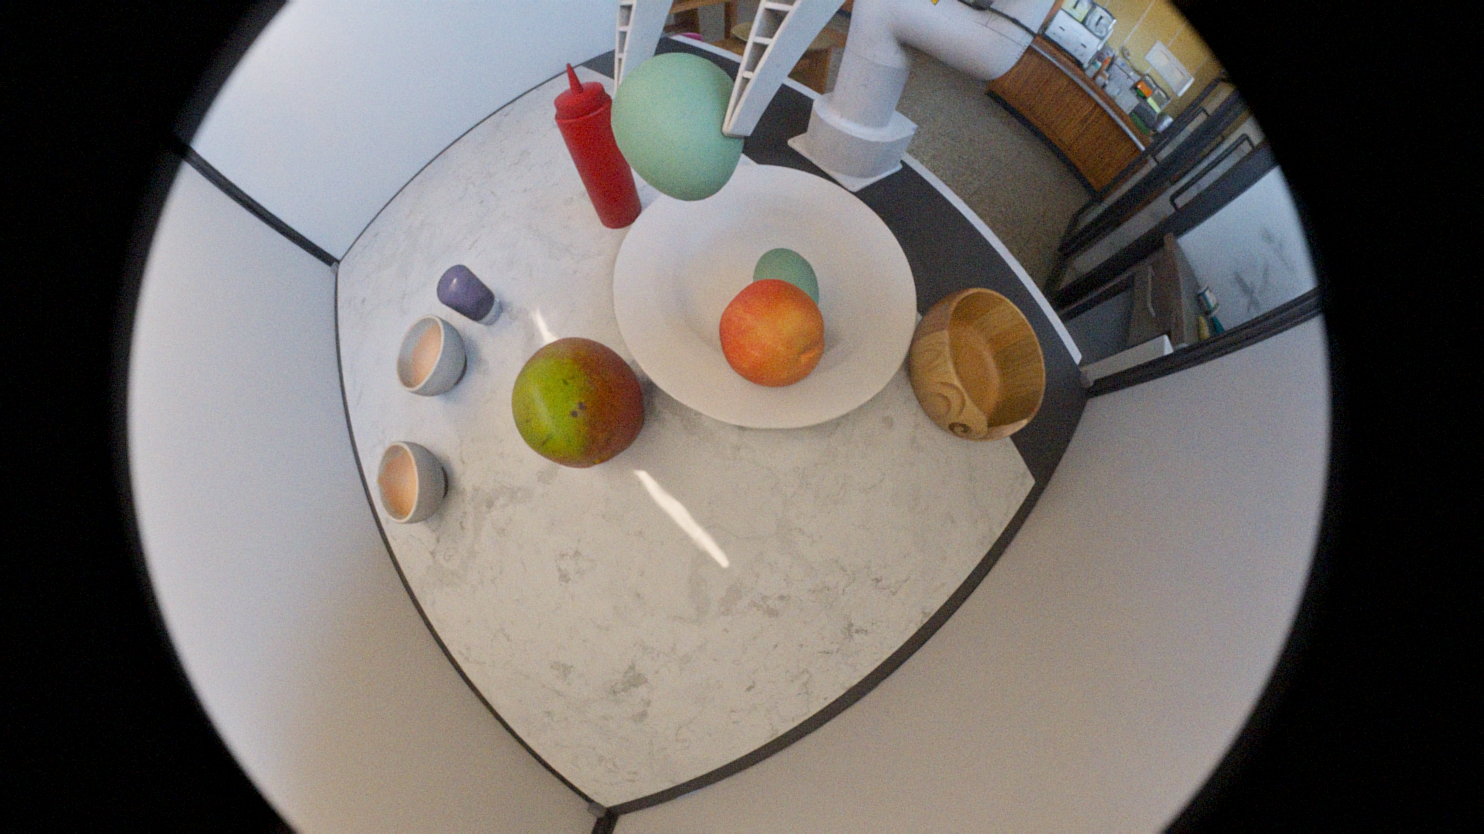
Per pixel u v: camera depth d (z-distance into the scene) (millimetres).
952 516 306
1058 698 107
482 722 232
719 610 291
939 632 279
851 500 309
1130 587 116
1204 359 115
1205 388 109
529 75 411
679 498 309
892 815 113
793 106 411
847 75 248
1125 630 96
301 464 198
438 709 195
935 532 303
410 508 270
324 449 251
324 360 301
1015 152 1437
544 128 406
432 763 128
